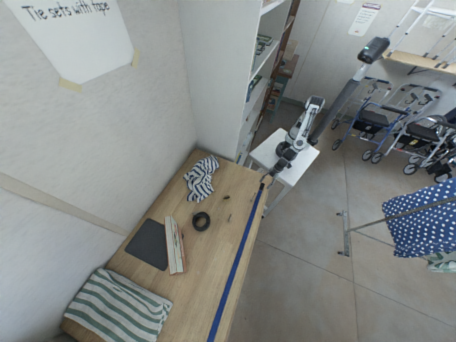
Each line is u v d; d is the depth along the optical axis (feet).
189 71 2.271
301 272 4.553
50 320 1.647
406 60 5.883
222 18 1.657
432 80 6.926
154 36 1.596
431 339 3.969
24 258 1.228
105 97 1.363
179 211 2.658
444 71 5.599
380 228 5.604
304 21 7.033
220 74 2.130
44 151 1.109
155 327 1.793
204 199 2.831
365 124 6.828
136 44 1.452
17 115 0.933
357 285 4.501
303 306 4.102
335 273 4.625
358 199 6.239
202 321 1.899
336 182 6.633
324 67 8.015
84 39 1.090
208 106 2.631
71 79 1.102
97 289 1.926
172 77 2.058
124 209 2.103
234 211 2.754
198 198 2.686
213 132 3.078
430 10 5.051
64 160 1.244
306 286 4.366
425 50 6.361
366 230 5.507
